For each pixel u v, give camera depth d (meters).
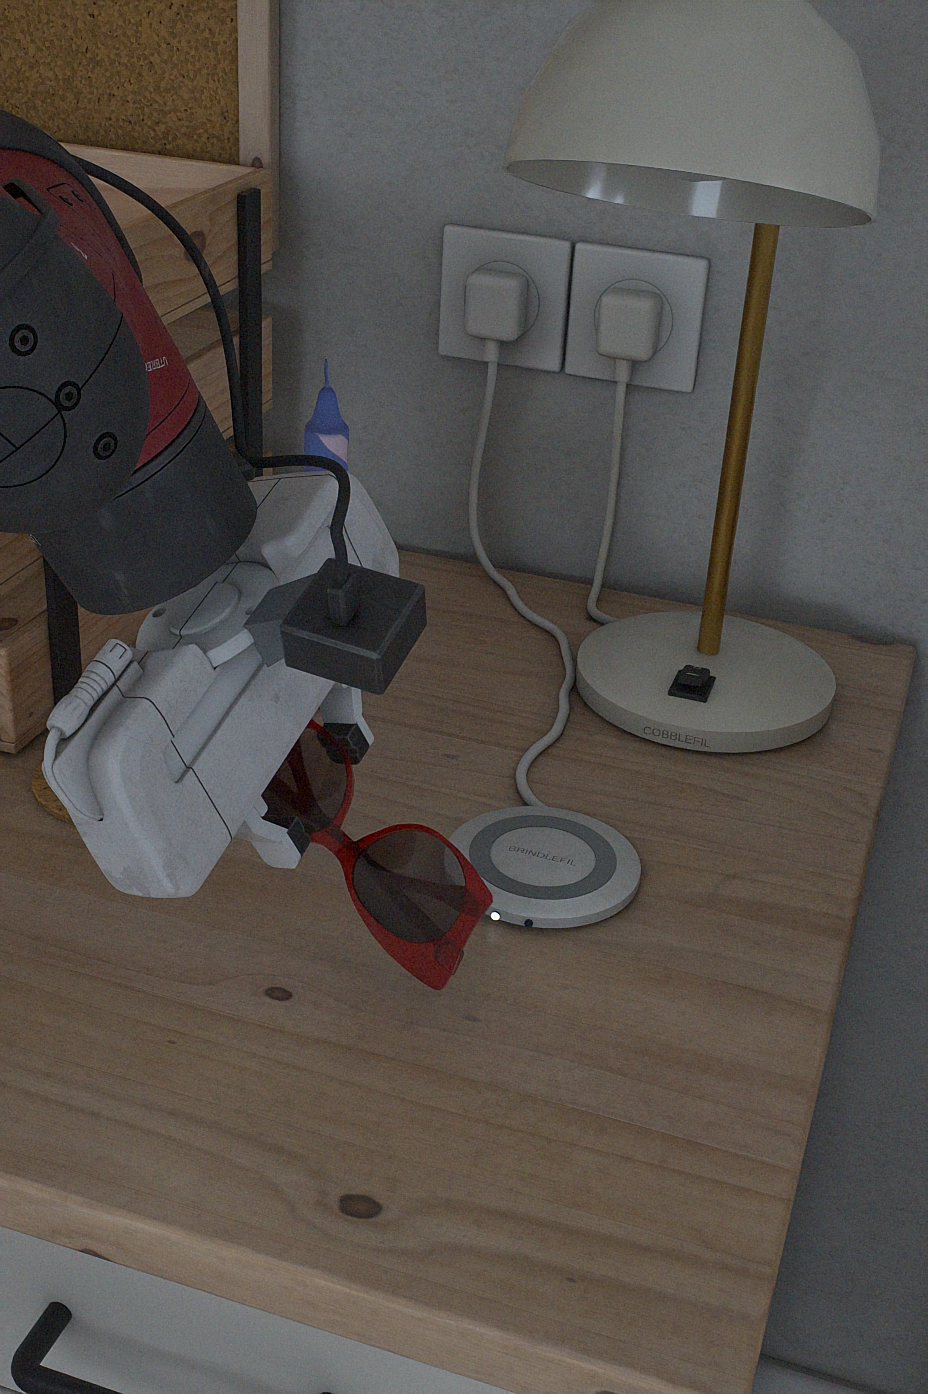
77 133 1.093
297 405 1.142
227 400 1.033
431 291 1.073
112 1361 0.682
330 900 0.781
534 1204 0.620
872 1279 1.320
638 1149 0.648
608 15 0.587
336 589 0.602
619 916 0.782
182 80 1.053
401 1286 0.583
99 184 1.062
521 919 0.766
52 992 0.713
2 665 0.850
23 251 0.423
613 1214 0.618
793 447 1.040
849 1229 1.305
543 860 0.801
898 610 1.065
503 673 0.992
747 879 0.815
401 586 0.627
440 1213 0.614
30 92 1.091
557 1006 0.722
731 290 1.009
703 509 1.078
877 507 1.040
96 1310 0.670
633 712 0.925
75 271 0.443
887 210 0.960
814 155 0.573
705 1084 0.683
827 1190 1.295
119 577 0.605
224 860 0.806
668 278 1.010
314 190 1.068
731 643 0.982
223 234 0.983
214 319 1.077
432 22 0.997
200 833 0.636
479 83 1.004
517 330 1.035
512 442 1.101
